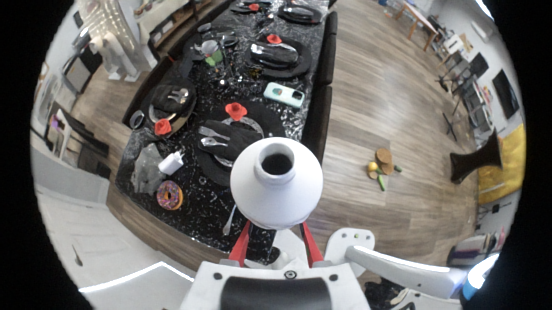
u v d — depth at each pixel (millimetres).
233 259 110
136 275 476
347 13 2513
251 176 121
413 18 3615
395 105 1700
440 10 2322
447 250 1026
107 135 1261
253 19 899
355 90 1693
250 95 675
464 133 1820
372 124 1559
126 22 792
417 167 1439
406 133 1576
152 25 1166
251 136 573
